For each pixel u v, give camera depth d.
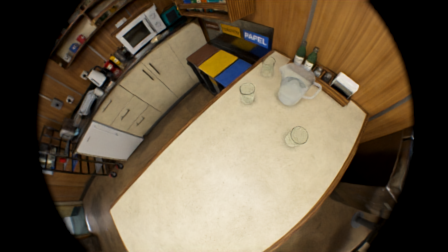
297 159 0.433
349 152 0.374
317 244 0.672
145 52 0.833
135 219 0.476
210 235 0.392
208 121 0.590
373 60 0.241
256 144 0.497
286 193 0.397
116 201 0.543
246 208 0.411
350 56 0.326
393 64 0.168
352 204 0.482
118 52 0.811
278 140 0.480
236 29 0.769
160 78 1.157
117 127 1.102
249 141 0.508
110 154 1.207
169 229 0.430
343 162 0.369
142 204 0.503
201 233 0.402
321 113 0.469
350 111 0.429
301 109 0.501
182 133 0.601
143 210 0.489
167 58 1.054
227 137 0.538
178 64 1.195
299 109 0.504
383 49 0.177
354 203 0.454
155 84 1.160
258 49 0.786
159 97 1.314
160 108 1.436
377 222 0.485
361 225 0.570
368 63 0.269
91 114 0.763
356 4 0.158
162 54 0.985
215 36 1.051
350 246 0.516
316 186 0.373
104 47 0.810
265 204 0.400
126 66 0.844
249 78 0.630
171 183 0.516
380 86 0.268
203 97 1.599
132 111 1.147
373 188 0.262
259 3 0.469
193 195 0.475
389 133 0.307
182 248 0.383
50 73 0.432
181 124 1.524
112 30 0.758
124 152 1.391
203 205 0.450
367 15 0.153
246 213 0.403
